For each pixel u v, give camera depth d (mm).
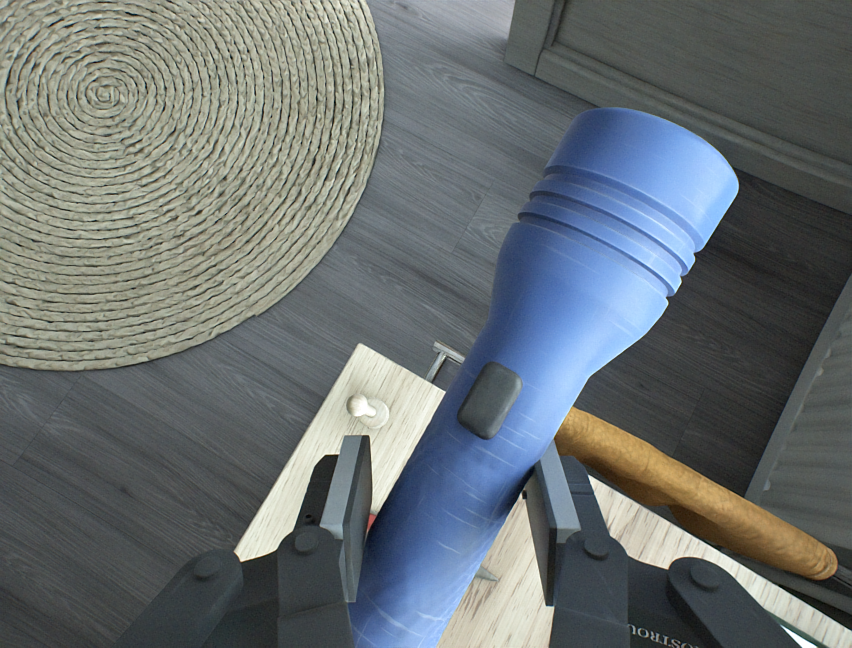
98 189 1295
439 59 1346
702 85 1146
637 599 120
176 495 1160
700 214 139
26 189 1300
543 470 150
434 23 1365
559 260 139
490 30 1356
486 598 408
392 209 1273
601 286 137
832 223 1234
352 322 1222
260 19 1374
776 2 952
